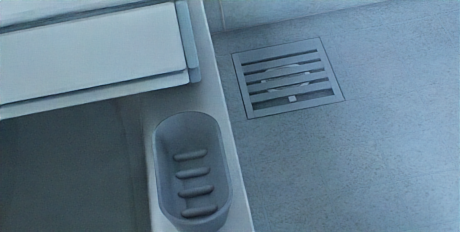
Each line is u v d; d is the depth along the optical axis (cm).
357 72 160.2
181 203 58.9
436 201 133.3
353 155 143.5
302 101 155.9
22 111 64.7
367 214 133.1
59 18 63.0
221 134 61.2
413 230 129.4
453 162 139.2
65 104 64.8
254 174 143.0
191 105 68.1
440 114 148.4
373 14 173.8
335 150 144.9
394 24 170.3
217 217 55.2
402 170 139.3
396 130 146.8
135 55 63.2
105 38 62.7
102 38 62.7
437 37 165.2
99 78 63.4
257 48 170.1
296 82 160.3
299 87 159.0
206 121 62.9
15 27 63.0
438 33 166.2
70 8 62.5
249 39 172.8
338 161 142.8
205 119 62.9
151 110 68.3
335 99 155.1
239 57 168.6
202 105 68.0
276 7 174.4
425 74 157.2
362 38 168.1
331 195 137.1
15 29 62.8
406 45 164.6
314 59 165.2
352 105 153.2
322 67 162.8
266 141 148.9
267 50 169.1
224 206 55.6
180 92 69.6
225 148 63.8
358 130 148.0
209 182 60.2
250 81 162.4
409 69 158.9
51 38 62.4
